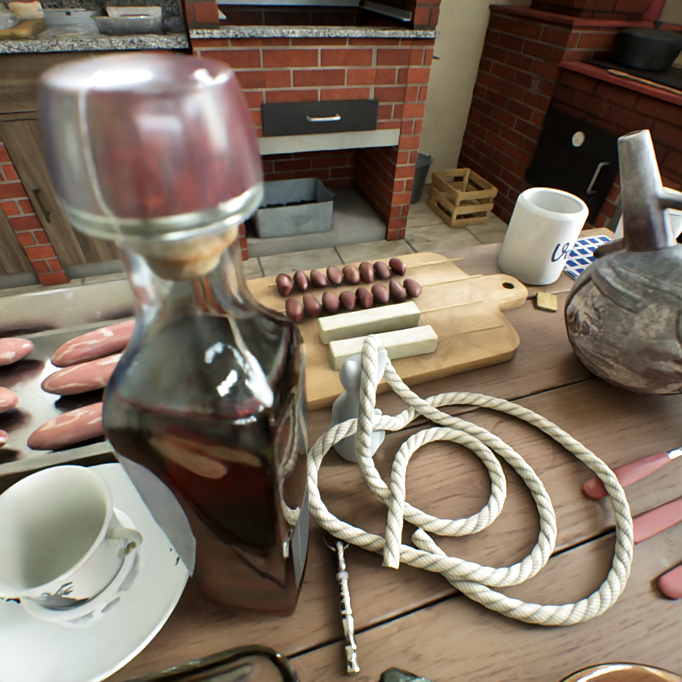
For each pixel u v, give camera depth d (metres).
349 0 1.825
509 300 0.520
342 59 1.515
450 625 0.277
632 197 0.368
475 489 0.351
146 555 0.295
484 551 0.313
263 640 0.267
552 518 0.322
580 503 0.344
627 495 0.351
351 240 2.080
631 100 1.525
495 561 0.308
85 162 0.082
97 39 1.255
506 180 2.259
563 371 0.457
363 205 2.249
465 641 0.270
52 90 0.079
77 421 0.347
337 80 1.557
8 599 0.266
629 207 0.374
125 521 0.284
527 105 2.017
